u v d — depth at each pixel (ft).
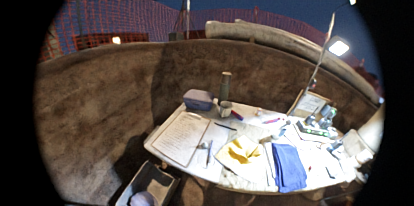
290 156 0.873
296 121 1.583
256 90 3.606
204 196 1.787
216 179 0.792
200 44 3.454
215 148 1.172
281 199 1.336
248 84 3.604
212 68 3.936
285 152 0.948
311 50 2.263
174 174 2.309
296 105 1.574
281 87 3.179
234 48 3.130
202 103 1.792
